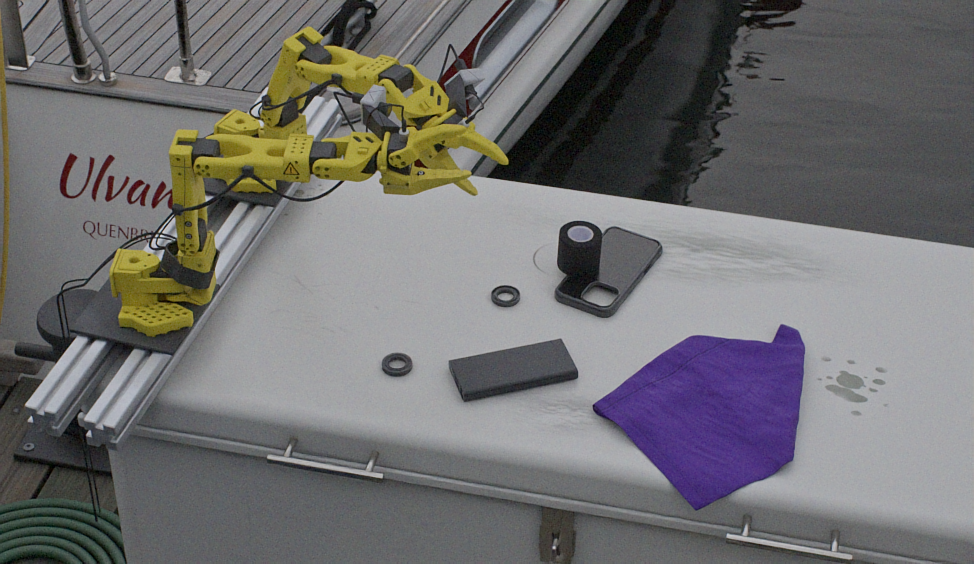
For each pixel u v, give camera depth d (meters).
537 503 2.129
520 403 2.157
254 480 2.238
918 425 2.137
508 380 2.165
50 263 3.874
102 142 3.785
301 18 3.991
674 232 2.421
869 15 6.082
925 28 6.021
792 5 6.125
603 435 2.116
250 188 2.394
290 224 2.423
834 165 5.402
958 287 2.339
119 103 3.757
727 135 5.517
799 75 5.785
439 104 2.176
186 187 2.063
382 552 2.268
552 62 4.630
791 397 2.142
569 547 2.175
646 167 5.380
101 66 3.828
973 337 2.262
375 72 2.164
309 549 2.296
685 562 2.157
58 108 3.786
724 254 2.386
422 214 2.444
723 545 2.125
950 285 2.342
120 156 3.784
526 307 2.295
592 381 2.189
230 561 2.345
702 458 2.085
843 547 2.066
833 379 2.198
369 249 2.383
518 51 4.474
